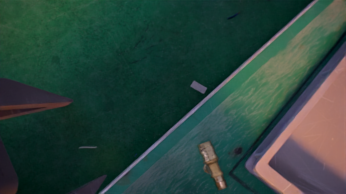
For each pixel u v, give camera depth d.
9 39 1.674
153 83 1.715
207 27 1.757
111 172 1.668
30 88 0.431
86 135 1.671
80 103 1.680
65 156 1.656
